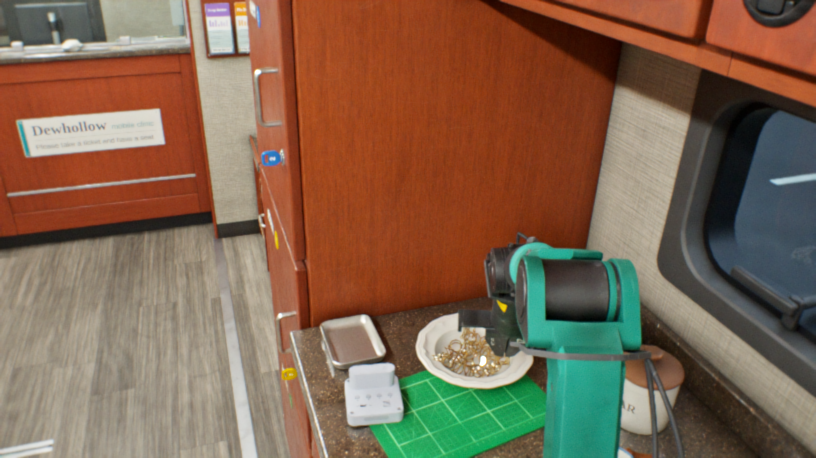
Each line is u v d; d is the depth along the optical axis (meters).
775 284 0.904
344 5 0.861
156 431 2.037
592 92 1.064
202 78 2.822
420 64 0.938
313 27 0.861
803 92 0.406
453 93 0.978
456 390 0.952
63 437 1.996
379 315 1.131
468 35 0.942
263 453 1.973
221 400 2.176
